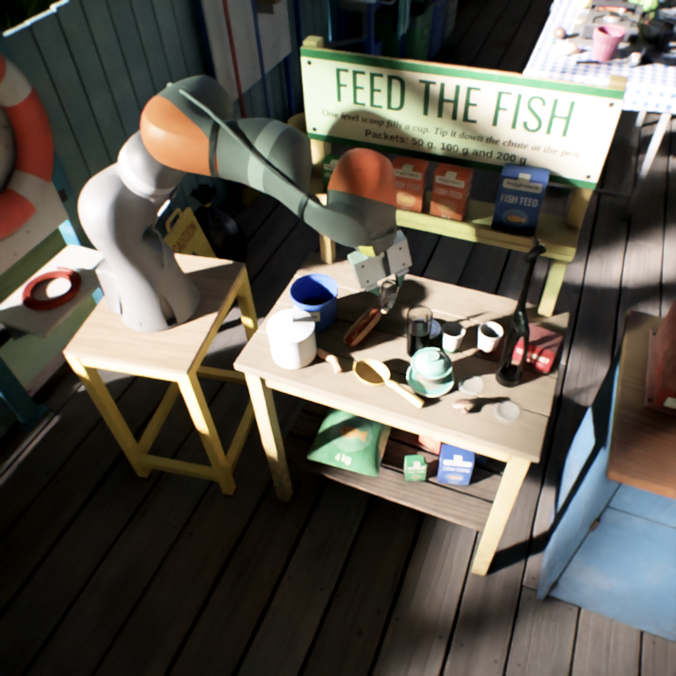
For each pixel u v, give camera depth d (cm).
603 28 277.5
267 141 105.3
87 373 168.0
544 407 137.5
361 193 101.6
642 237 304.1
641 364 137.7
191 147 106.6
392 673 169.6
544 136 122.0
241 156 106.8
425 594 184.5
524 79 115.5
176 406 238.1
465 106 124.0
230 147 106.4
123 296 162.1
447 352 148.9
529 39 489.8
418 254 300.2
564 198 330.4
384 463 192.1
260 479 214.0
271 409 167.2
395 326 157.0
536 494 206.7
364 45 386.4
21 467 220.6
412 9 398.7
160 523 203.5
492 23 516.7
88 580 191.4
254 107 338.5
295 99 384.0
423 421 135.7
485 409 137.5
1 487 215.0
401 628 177.9
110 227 139.8
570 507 165.7
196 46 275.3
